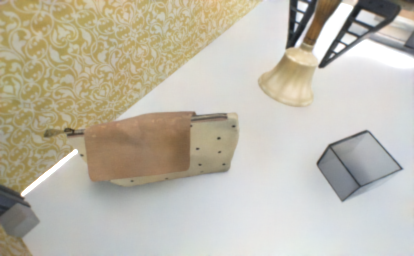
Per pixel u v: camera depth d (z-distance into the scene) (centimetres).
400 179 44.3
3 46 33.4
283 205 43.3
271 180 45.9
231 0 65.8
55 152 48.8
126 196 46.2
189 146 37.0
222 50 66.7
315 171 46.3
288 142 50.0
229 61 64.1
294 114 53.6
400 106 52.8
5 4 31.2
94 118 51.7
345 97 55.1
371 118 51.7
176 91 59.7
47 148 46.9
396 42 61.0
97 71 46.4
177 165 38.5
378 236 39.6
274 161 48.0
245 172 47.1
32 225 43.6
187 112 35.1
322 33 67.5
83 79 45.0
